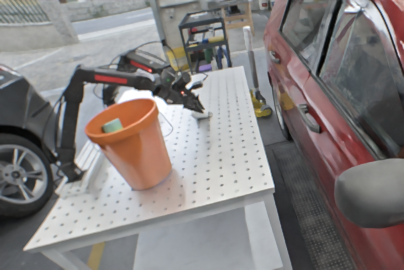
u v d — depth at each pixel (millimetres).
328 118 1066
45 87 3955
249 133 1217
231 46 5038
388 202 508
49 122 1992
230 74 1803
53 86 3985
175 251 1297
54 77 4392
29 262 1404
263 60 4276
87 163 981
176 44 4116
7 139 1600
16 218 1614
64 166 839
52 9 6349
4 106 1620
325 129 1075
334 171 1002
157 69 1135
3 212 1487
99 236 775
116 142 761
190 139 1185
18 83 1757
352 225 944
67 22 6723
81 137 2592
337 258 1435
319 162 1196
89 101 3361
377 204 507
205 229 1421
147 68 1140
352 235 987
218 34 3513
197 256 1283
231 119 1318
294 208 1717
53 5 6314
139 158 840
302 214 1679
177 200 888
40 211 1735
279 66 1716
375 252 775
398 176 530
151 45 5693
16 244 1505
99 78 829
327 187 1180
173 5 3769
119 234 815
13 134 1754
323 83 1173
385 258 728
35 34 6521
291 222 1757
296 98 1401
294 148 2219
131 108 934
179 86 1177
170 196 902
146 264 1221
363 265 975
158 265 1224
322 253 1460
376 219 521
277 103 2415
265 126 2685
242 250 1325
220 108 1413
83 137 2591
